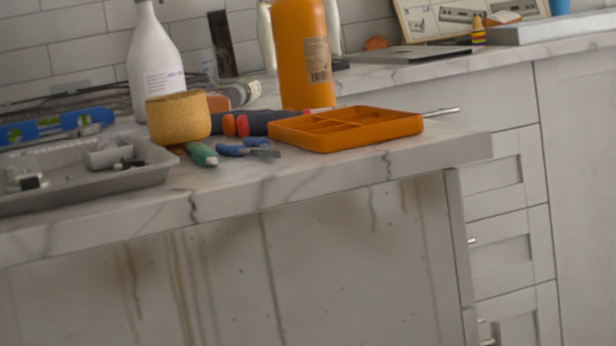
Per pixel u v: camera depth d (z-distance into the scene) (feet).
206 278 3.149
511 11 8.443
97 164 3.845
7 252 2.915
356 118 3.914
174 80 5.450
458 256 3.469
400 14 8.136
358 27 8.447
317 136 3.431
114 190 3.272
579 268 7.251
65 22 7.581
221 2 8.001
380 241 3.348
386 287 3.379
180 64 5.504
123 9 7.729
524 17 8.464
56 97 6.751
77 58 7.651
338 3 8.356
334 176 3.258
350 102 6.406
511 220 6.950
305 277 3.269
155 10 7.820
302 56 4.528
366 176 3.298
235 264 3.178
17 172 3.587
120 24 7.736
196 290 3.142
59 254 2.973
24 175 3.346
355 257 3.323
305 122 4.069
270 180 3.182
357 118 3.916
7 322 2.941
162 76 5.381
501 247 6.983
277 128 3.860
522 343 7.156
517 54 6.635
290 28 4.510
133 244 3.052
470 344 3.534
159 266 3.090
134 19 7.770
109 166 3.863
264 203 3.184
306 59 4.532
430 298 3.445
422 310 3.440
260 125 4.109
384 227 3.347
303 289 3.272
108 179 3.237
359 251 3.326
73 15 7.596
